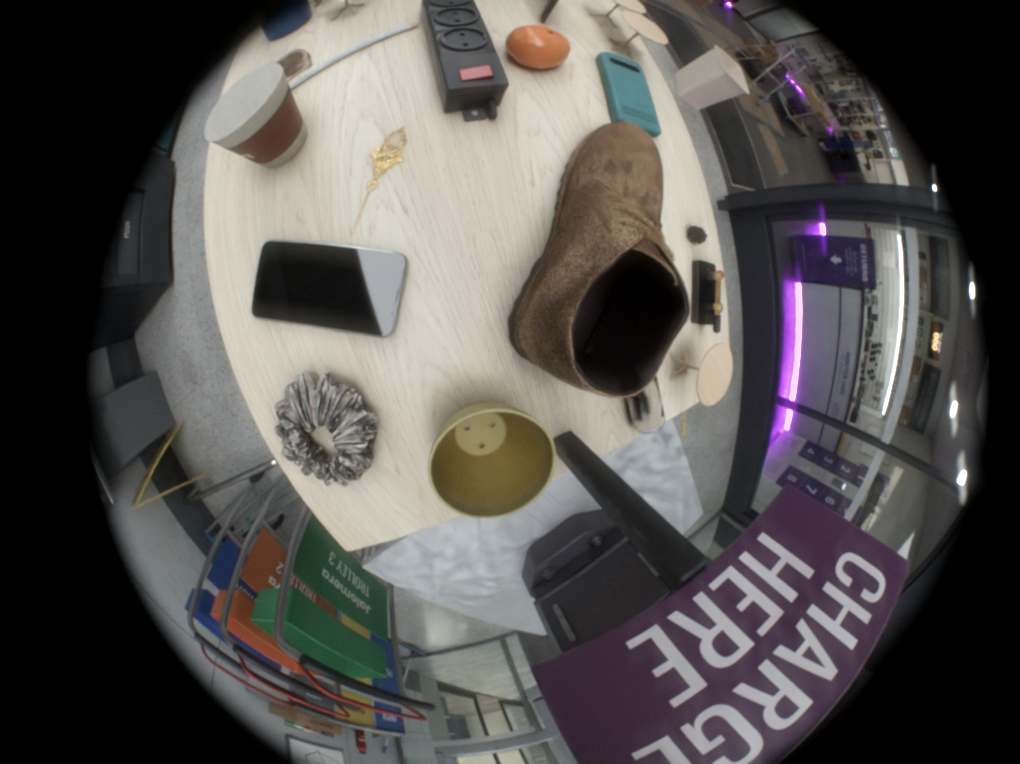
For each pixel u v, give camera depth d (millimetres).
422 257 207
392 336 216
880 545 53
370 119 143
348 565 679
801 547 97
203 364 674
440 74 128
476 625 1775
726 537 2557
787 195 899
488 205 211
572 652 100
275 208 138
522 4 112
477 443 266
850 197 519
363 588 678
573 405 295
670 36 830
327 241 171
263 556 500
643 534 158
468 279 225
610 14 139
